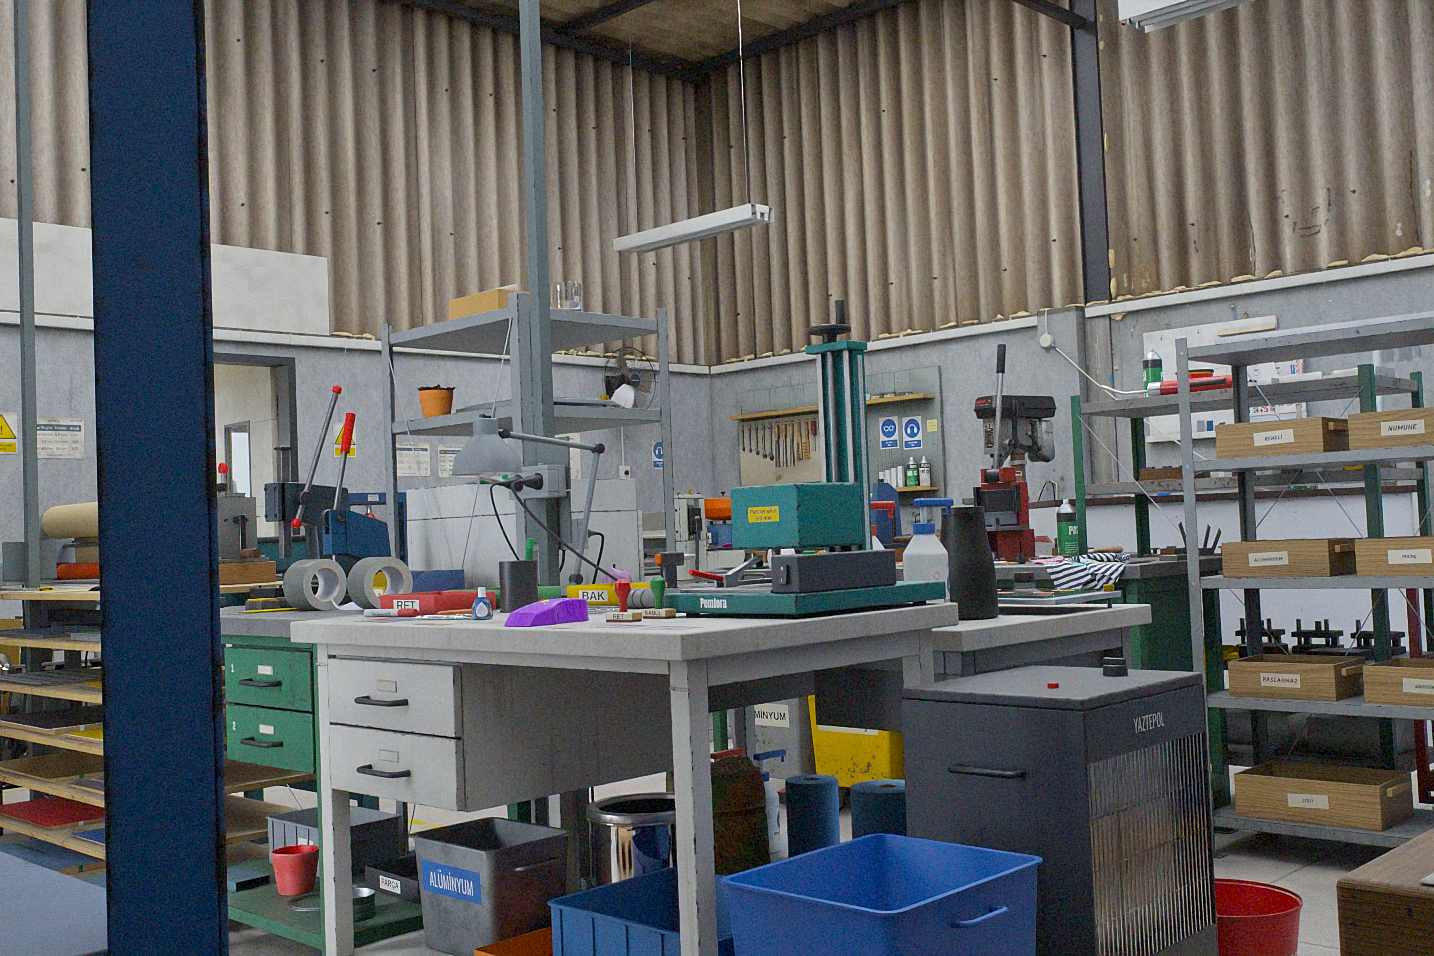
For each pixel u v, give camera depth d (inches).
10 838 199.59
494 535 139.06
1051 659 112.24
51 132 287.57
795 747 196.77
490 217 366.04
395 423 149.38
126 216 16.36
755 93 409.10
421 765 99.09
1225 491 307.90
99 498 15.98
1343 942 21.26
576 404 147.17
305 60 331.86
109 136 16.28
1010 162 349.08
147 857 16.10
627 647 82.02
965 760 89.22
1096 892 83.43
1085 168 333.10
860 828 124.50
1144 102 324.72
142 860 16.06
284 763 117.90
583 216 390.65
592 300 390.09
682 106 418.44
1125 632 117.58
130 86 16.49
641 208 406.07
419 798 99.26
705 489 413.84
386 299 343.66
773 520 94.75
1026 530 188.32
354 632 102.58
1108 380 326.85
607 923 91.53
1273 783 156.69
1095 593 114.40
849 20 378.79
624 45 403.49
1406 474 172.22
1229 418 306.53
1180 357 162.79
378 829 136.60
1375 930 20.93
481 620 100.10
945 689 90.84
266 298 317.63
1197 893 92.45
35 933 16.67
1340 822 151.75
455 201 359.95
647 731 108.86
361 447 332.71
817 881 84.39
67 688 151.12
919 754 91.70
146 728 16.18
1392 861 22.12
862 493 100.33
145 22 16.66
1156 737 89.61
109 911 15.78
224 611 133.02
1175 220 319.01
